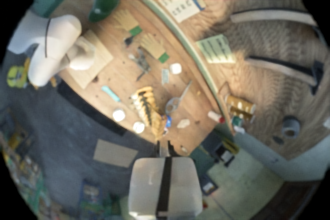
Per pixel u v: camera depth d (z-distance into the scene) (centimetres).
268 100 31.8
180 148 104.5
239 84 44.8
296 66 9.3
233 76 44.3
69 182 135.8
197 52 51.6
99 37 39.3
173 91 74.4
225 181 121.2
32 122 59.8
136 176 11.3
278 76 19.3
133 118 69.0
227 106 61.0
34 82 8.8
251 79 34.3
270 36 12.4
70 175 134.2
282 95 21.7
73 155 129.7
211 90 78.8
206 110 98.6
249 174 99.7
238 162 127.9
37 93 61.1
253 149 97.4
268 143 52.1
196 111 92.4
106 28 38.6
